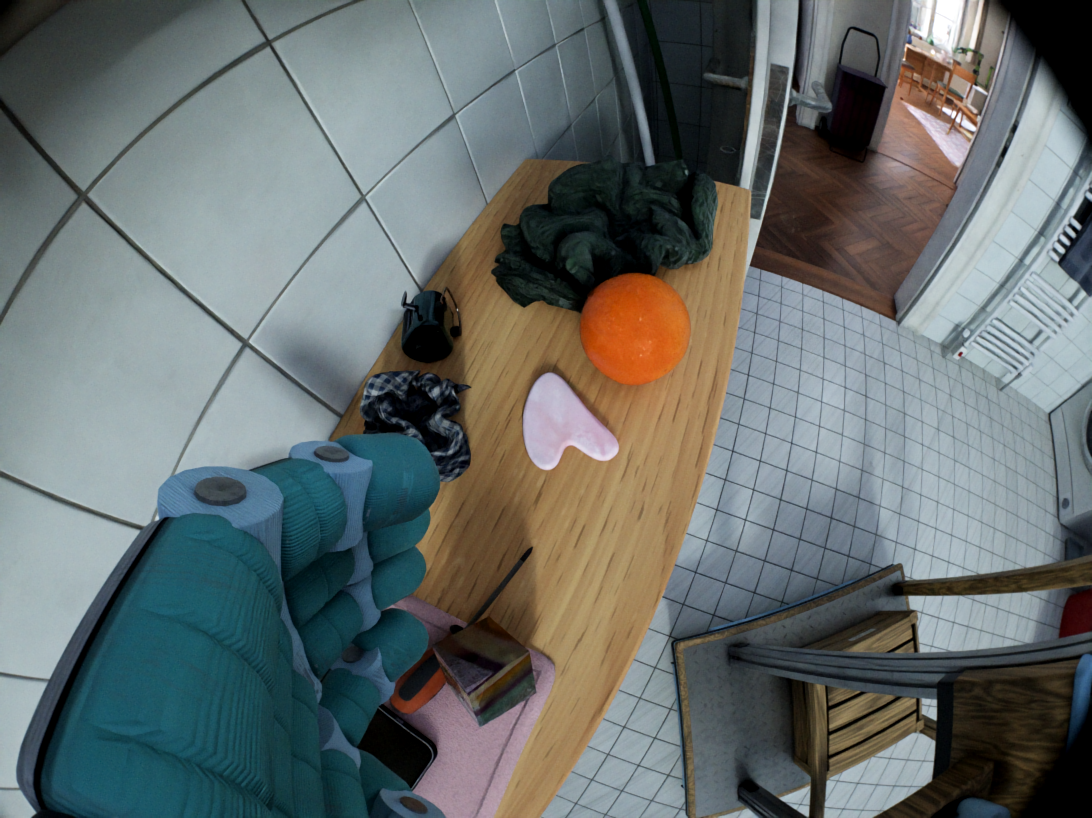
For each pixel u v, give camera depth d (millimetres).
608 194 310
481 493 271
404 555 94
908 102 1794
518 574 241
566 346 304
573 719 192
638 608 213
